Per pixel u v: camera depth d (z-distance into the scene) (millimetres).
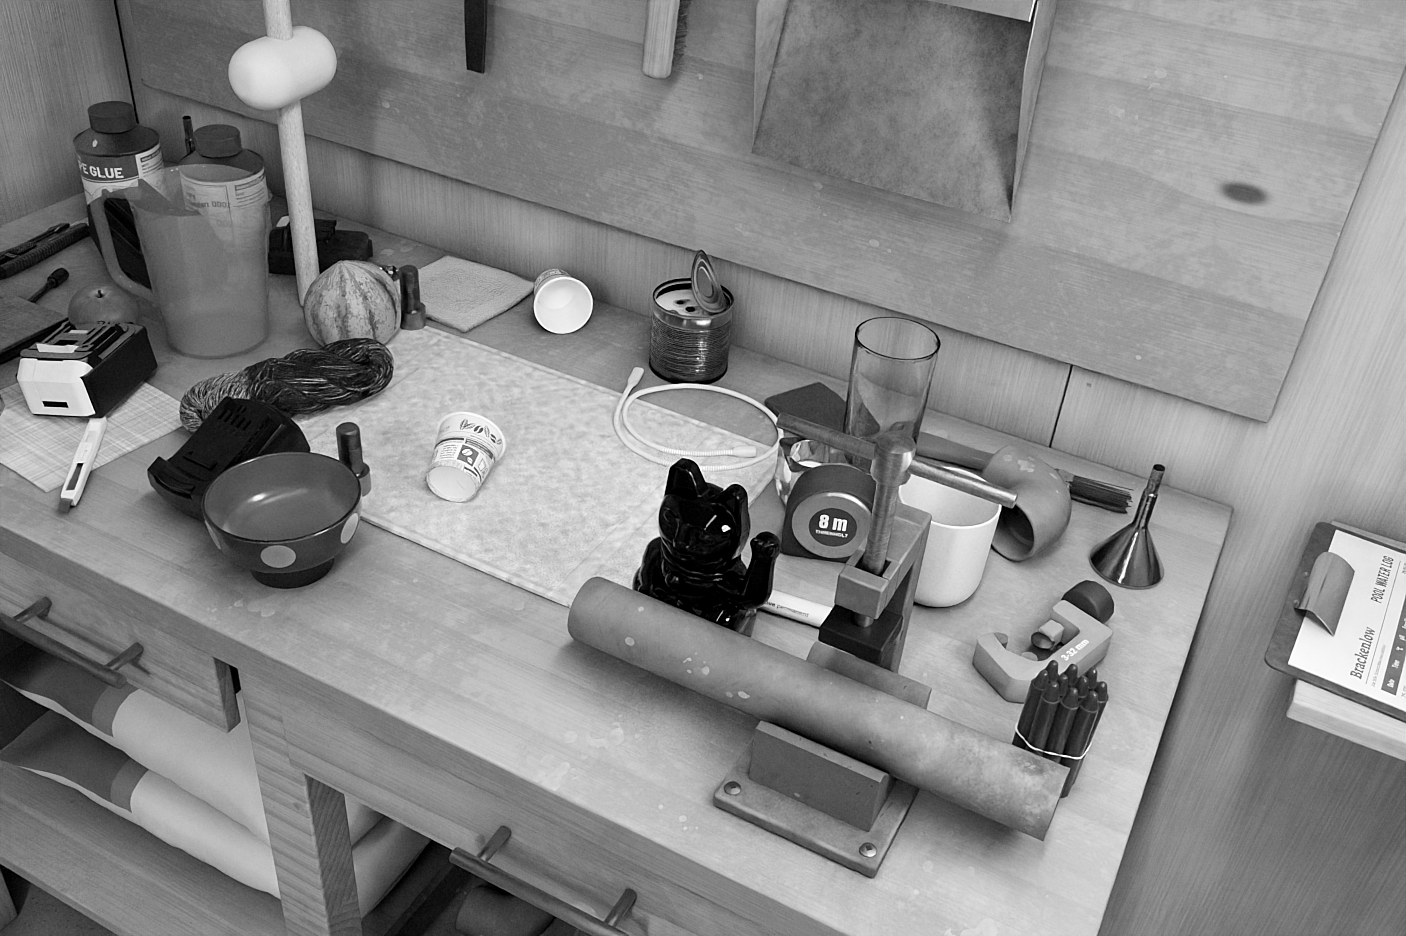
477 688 965
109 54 1611
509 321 1412
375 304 1297
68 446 1167
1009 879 860
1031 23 1072
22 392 1231
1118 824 905
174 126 1654
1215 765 1388
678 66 1236
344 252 1458
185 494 1059
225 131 1452
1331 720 984
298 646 987
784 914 839
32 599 1163
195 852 1569
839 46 1147
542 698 962
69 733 1670
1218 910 1486
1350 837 1353
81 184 1637
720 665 902
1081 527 1183
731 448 1238
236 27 1502
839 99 1161
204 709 1115
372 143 1492
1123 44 1060
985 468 1169
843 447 777
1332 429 1151
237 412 1116
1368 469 1153
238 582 1040
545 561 1082
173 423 1208
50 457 1152
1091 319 1190
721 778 912
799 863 858
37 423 1192
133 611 1043
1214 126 1058
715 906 908
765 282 1353
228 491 1049
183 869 1610
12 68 1501
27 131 1545
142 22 1569
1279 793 1368
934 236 1222
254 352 1322
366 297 1293
